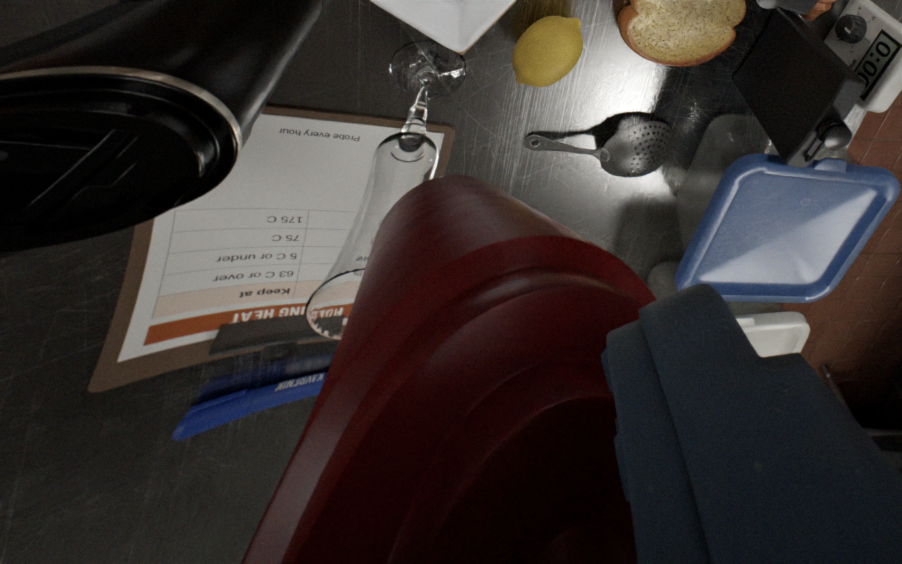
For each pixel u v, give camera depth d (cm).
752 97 50.2
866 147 202.9
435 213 12.5
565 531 5.4
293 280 55.0
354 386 6.9
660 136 54.2
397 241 12.0
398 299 7.5
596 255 8.5
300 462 6.8
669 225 63.6
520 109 51.0
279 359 59.8
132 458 61.0
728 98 55.6
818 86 43.0
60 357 53.3
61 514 61.4
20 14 39.2
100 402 56.8
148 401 58.3
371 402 6.2
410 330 7.2
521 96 50.3
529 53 42.7
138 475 62.2
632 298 7.1
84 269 49.7
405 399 5.9
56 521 61.6
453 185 17.1
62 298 50.6
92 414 57.2
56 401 55.4
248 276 53.5
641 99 53.4
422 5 40.1
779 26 49.5
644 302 8.5
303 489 6.7
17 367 52.8
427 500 5.6
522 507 5.3
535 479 5.4
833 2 52.1
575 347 6.6
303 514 6.3
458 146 51.6
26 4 39.0
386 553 5.7
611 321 6.9
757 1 33.5
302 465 6.8
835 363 278.6
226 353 56.2
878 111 47.6
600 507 5.6
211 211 49.0
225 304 54.5
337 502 5.6
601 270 8.4
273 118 45.7
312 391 61.6
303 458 6.8
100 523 63.4
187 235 49.7
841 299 251.8
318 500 5.8
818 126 42.3
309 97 45.9
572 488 5.5
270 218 50.7
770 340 61.8
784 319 59.3
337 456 6.1
